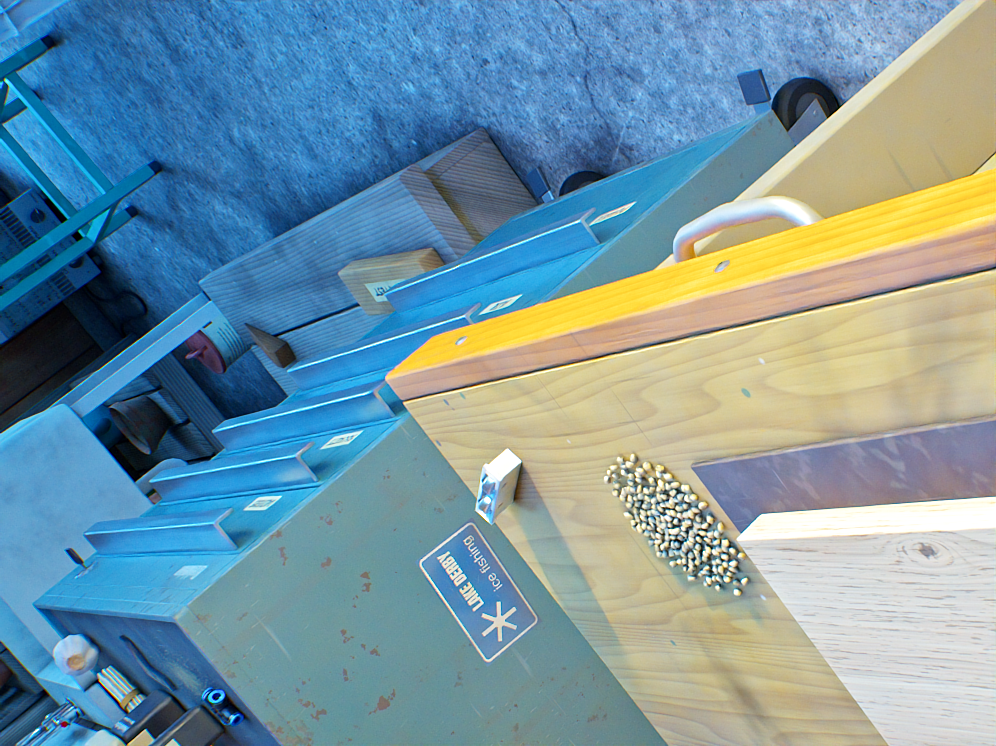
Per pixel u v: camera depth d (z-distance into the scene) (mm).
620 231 1846
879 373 667
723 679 979
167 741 1793
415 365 1002
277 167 3312
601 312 810
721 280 718
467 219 2638
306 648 1618
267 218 3519
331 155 3109
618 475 891
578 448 907
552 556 1037
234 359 3945
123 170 3927
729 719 1013
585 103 2420
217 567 1624
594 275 1797
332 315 3127
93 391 3460
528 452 957
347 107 2939
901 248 606
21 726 3864
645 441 847
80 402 3448
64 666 2043
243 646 1588
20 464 3362
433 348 1014
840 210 1119
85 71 3680
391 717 1655
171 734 1797
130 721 1904
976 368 622
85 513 3419
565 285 1779
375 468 1663
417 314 2242
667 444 833
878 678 788
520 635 1728
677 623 972
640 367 800
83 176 4152
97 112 3795
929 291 611
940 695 757
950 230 582
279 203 3423
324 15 2779
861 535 711
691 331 745
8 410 4681
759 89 1971
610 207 2025
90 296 4799
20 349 4707
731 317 715
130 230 4176
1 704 4044
